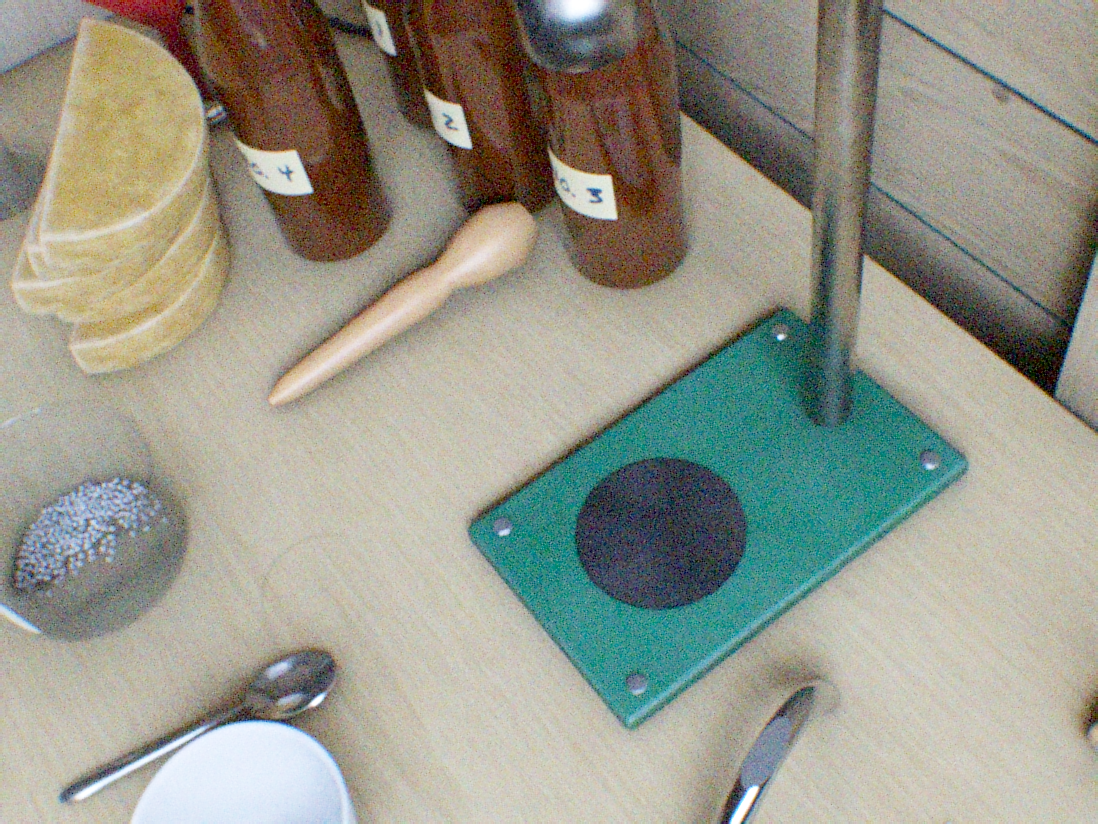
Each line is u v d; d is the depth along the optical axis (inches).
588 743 21.76
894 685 21.62
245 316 28.47
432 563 24.19
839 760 21.02
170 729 22.96
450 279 27.11
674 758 21.41
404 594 23.89
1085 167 23.16
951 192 26.90
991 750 20.78
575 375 26.29
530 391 26.21
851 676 21.81
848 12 16.43
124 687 23.57
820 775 20.92
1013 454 23.85
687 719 21.77
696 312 26.81
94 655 24.04
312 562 24.56
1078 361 23.41
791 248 27.46
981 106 24.56
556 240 28.52
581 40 13.47
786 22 28.36
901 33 25.30
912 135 26.89
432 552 24.33
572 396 25.99
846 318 21.54
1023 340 27.78
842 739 21.21
